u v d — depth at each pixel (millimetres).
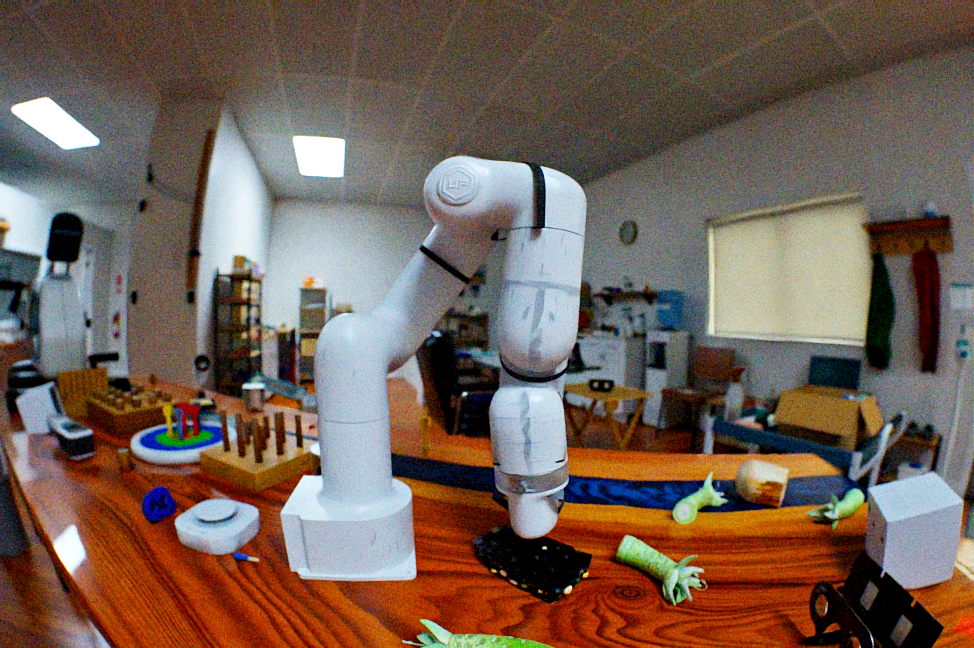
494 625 292
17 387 697
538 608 316
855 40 1365
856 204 2017
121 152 2974
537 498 354
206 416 873
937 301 1390
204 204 2601
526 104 3141
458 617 302
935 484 233
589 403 4265
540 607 318
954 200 1231
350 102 3013
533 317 345
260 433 612
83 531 275
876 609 173
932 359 1466
